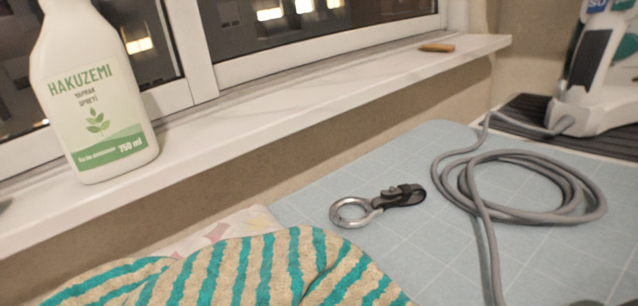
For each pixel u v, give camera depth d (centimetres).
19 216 26.7
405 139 41.3
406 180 32.8
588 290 17.0
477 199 24.6
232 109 43.5
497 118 42.4
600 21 27.4
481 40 61.1
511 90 75.7
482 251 21.8
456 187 29.7
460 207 26.6
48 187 31.8
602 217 21.6
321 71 52.3
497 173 30.1
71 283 21.8
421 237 24.9
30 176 34.8
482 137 34.9
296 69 55.2
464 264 21.3
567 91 32.2
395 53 59.4
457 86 68.8
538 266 19.2
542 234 21.6
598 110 30.5
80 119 26.4
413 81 46.7
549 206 24.0
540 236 21.5
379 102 55.0
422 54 55.5
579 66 30.0
